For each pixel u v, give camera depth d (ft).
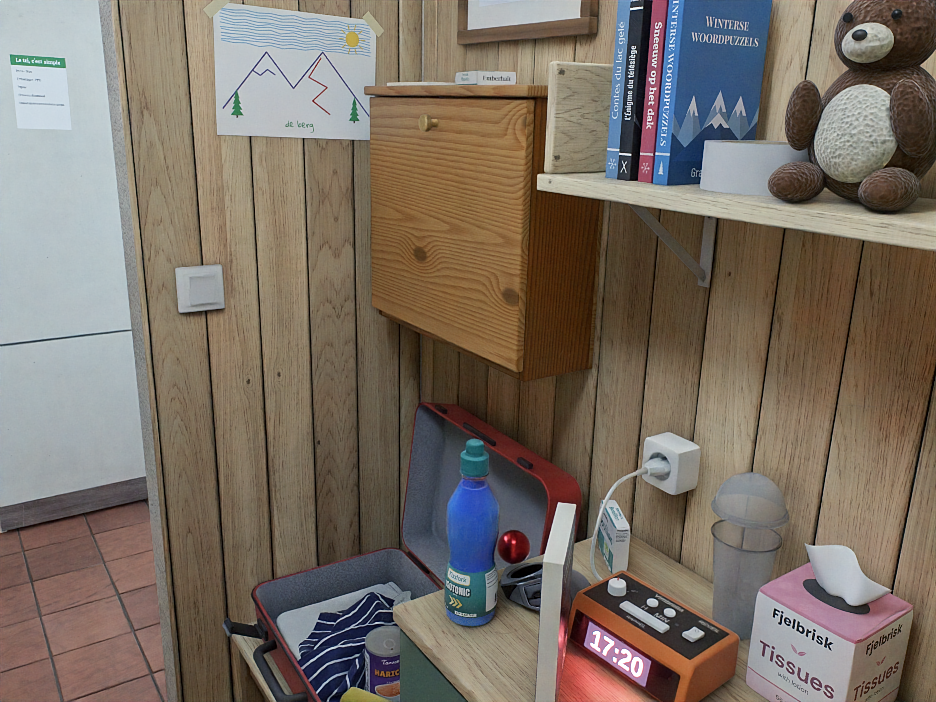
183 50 4.350
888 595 2.886
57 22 8.072
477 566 3.256
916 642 2.917
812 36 2.931
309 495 5.471
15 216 8.296
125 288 9.051
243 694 5.158
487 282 3.986
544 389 4.540
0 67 7.911
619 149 3.047
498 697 2.933
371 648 4.319
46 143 8.282
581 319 4.039
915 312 2.752
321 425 5.385
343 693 4.428
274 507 5.349
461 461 3.196
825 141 2.376
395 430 5.721
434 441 5.384
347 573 5.304
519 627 3.326
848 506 3.064
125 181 4.436
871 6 2.251
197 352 4.805
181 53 4.348
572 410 4.356
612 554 3.692
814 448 3.153
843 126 2.323
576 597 3.217
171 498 4.946
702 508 3.678
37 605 7.826
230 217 4.708
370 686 4.358
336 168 4.987
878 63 2.284
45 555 8.638
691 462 3.619
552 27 3.977
